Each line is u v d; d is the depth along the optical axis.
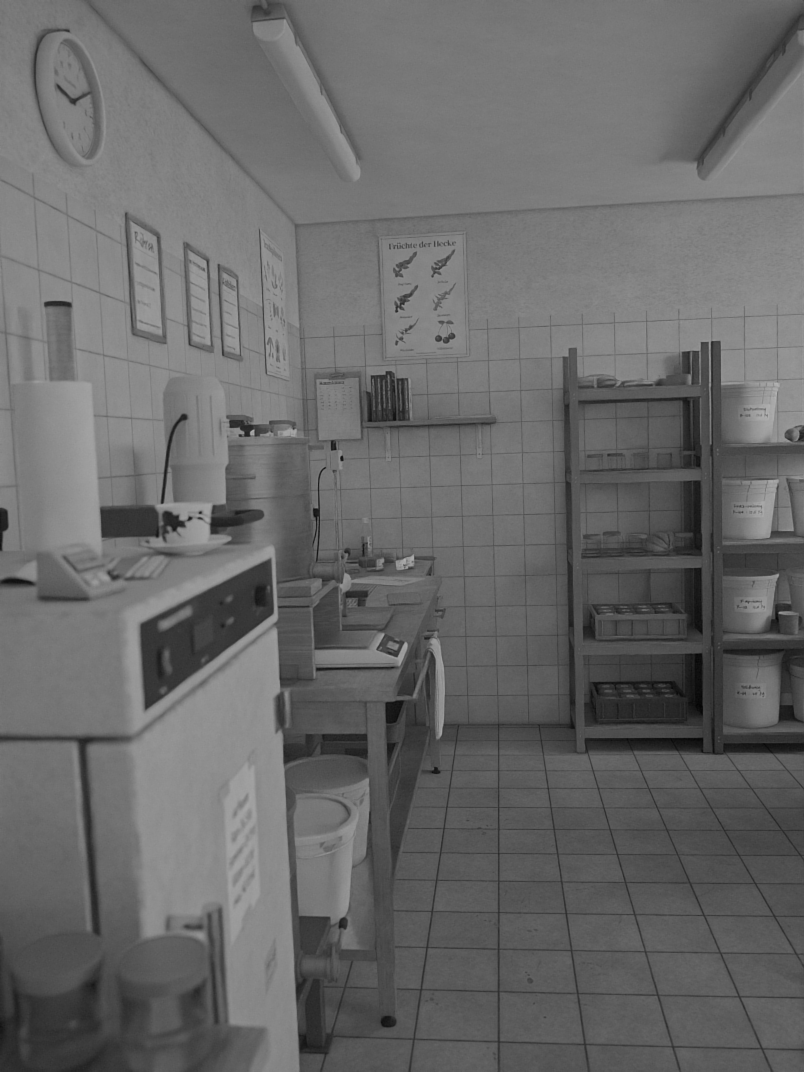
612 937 2.551
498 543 4.463
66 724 0.894
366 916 2.330
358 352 4.451
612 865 2.987
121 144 2.360
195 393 1.733
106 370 2.238
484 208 4.253
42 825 0.907
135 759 0.898
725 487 3.985
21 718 0.899
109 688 0.886
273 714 1.438
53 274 1.978
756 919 2.613
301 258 4.439
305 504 2.315
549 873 2.949
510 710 4.532
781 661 4.055
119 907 0.908
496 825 3.340
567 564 4.370
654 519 4.373
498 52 2.552
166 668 0.956
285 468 2.244
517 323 4.358
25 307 1.855
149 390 2.514
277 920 1.424
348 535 4.538
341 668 2.285
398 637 2.633
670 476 3.929
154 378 2.553
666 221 4.243
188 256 2.831
